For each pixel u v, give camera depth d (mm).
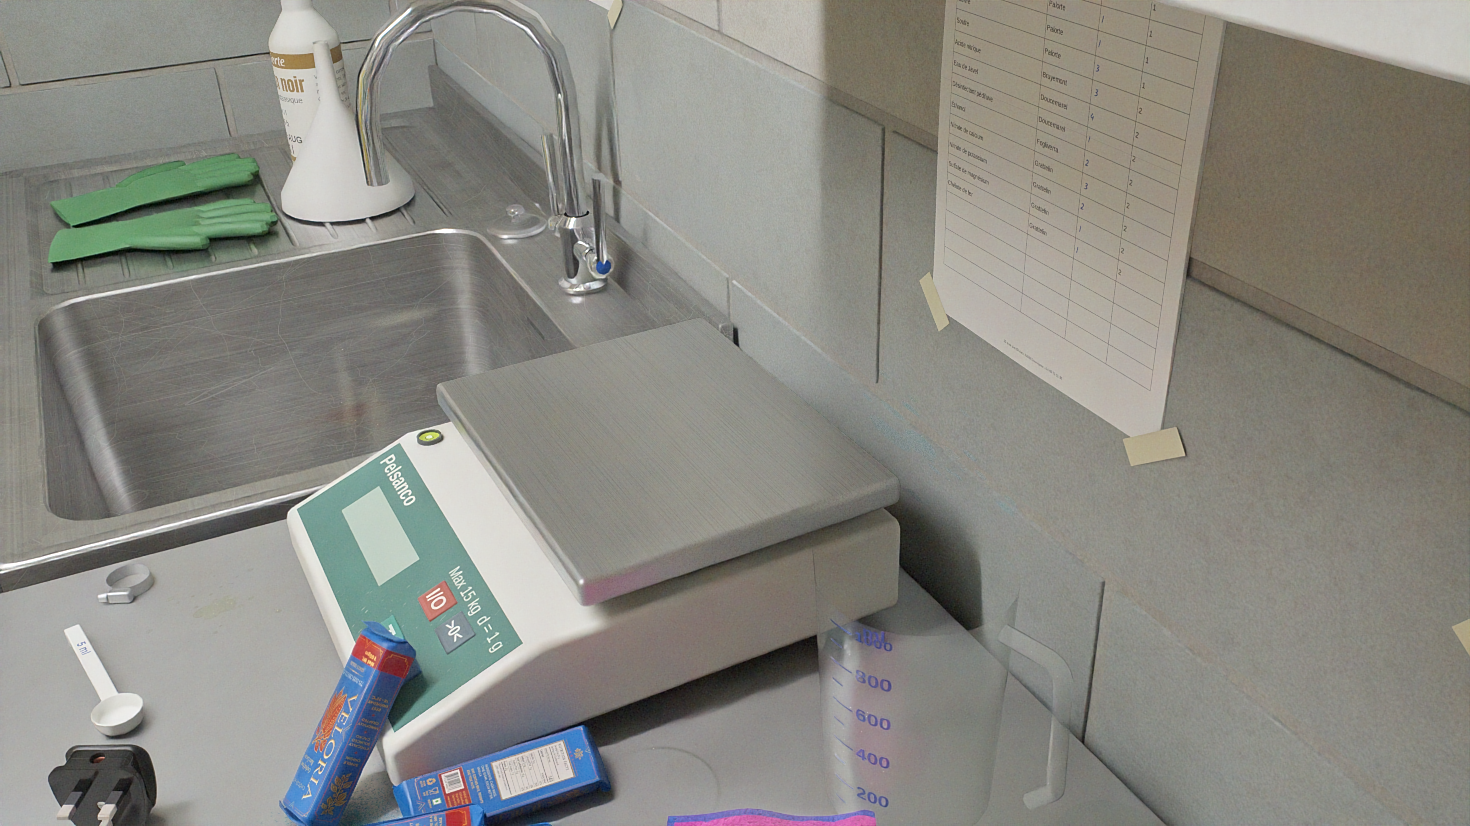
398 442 958
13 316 1357
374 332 1545
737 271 1130
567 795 744
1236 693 679
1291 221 572
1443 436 529
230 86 1853
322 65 1551
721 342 999
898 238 874
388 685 739
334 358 1537
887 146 864
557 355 990
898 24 812
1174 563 698
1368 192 533
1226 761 699
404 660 743
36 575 981
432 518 874
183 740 810
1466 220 497
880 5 826
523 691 757
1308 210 562
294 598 930
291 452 1561
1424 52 125
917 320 877
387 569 851
